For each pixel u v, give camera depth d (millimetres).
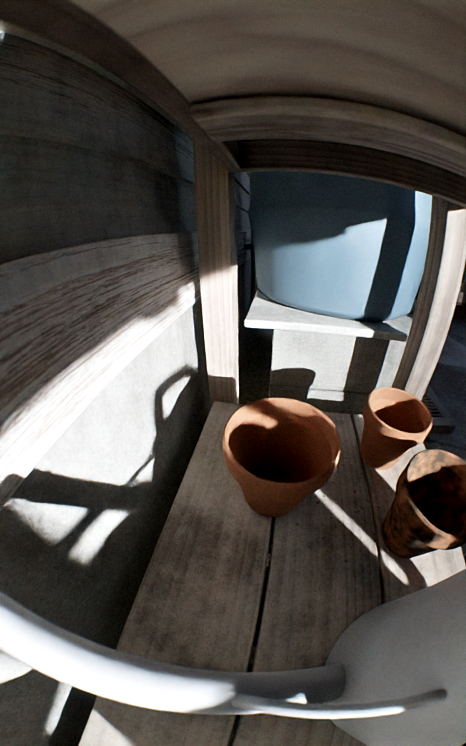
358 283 485
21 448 133
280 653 156
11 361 126
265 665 144
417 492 270
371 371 605
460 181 205
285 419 355
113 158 206
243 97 102
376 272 460
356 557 250
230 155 231
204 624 192
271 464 388
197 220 369
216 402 559
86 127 143
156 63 58
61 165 143
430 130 78
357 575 227
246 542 289
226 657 155
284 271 572
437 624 62
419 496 270
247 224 1194
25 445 137
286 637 173
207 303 447
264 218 540
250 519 320
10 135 82
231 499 351
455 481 227
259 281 710
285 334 608
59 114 107
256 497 278
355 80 64
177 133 328
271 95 98
